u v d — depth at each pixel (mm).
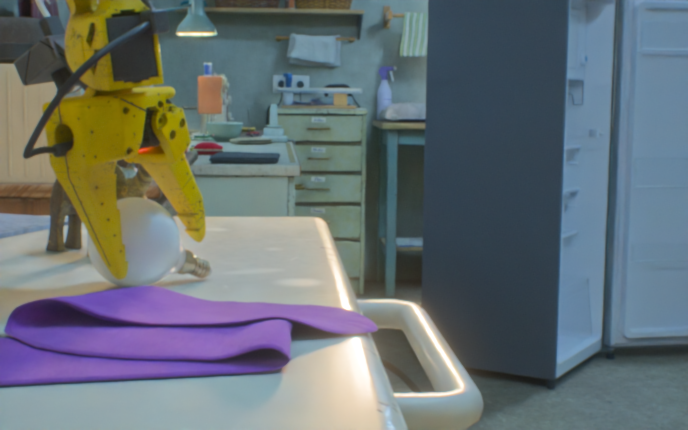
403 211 5558
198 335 500
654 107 3916
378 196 5493
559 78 3482
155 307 552
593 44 3919
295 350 493
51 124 578
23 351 475
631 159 3892
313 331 531
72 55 590
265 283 658
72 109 566
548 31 3485
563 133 3501
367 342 519
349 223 5147
